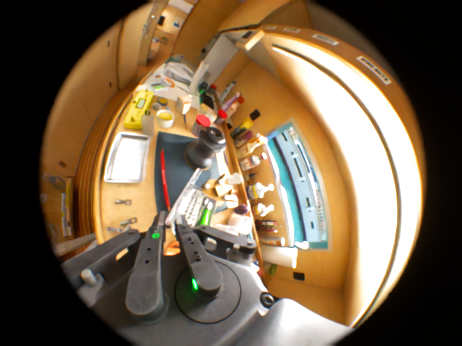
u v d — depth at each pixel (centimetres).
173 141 30.9
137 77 68.9
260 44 16.6
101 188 10.4
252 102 56.8
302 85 20.6
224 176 32.4
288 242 42.5
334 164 26.5
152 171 23.0
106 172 11.4
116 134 14.9
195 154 30.4
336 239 23.0
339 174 25.0
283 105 40.7
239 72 61.0
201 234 6.8
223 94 68.4
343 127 13.4
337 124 15.5
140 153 20.8
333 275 17.8
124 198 15.0
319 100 17.5
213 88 59.6
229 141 54.1
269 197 53.5
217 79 65.4
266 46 15.6
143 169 19.6
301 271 32.5
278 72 29.3
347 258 15.8
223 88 78.0
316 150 32.3
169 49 127.3
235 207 40.4
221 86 74.9
